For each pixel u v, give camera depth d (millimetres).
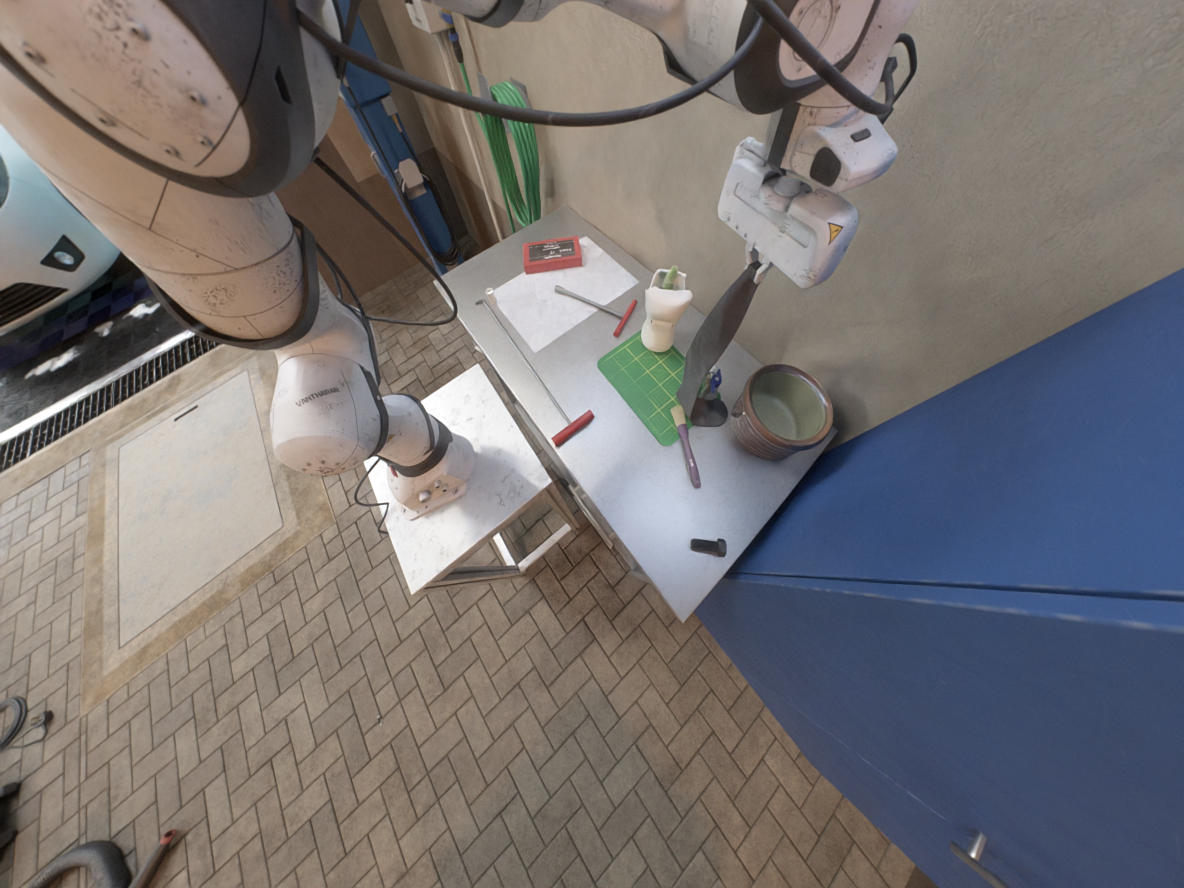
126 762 1120
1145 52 223
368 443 357
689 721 1143
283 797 1074
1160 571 134
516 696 1196
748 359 752
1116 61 234
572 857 995
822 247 291
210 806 1064
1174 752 142
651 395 715
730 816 1023
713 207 625
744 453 651
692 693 1181
